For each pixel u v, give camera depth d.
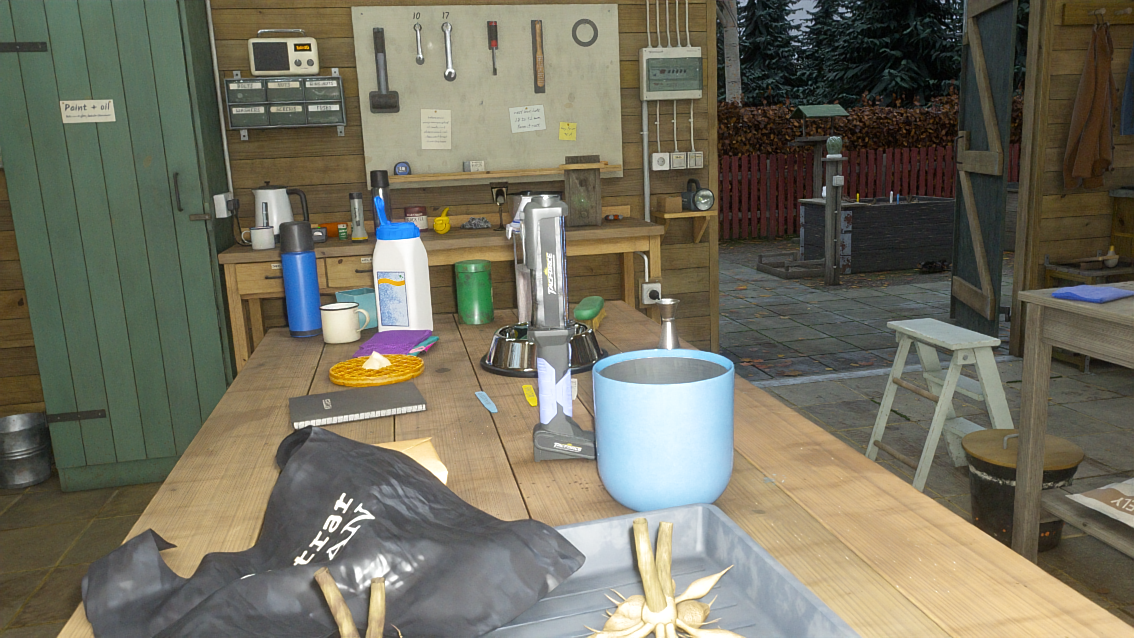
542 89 3.670
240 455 1.204
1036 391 2.126
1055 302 2.027
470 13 3.550
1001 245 4.525
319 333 1.990
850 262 7.418
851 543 0.868
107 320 3.129
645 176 3.838
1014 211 8.560
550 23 3.625
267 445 1.241
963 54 5.115
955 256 5.358
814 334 5.238
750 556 0.763
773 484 1.021
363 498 0.833
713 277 4.023
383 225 1.875
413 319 1.893
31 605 2.408
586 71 3.695
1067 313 2.012
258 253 3.082
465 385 1.510
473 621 0.716
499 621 0.719
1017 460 2.204
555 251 1.078
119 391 3.184
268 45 3.330
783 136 10.493
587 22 3.597
